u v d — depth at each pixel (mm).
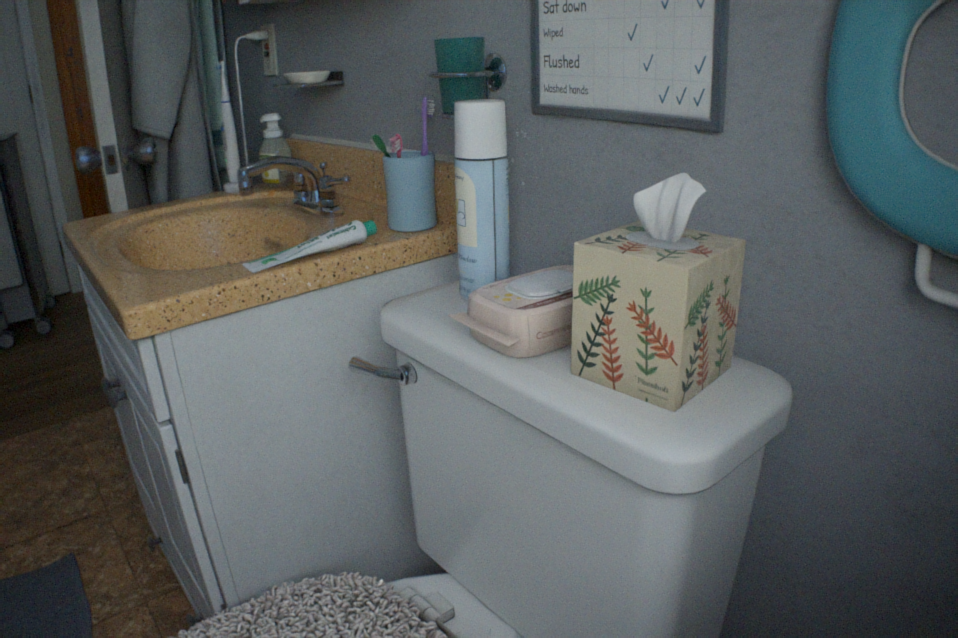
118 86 1218
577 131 788
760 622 758
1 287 2479
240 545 891
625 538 579
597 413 562
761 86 591
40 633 1196
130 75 1314
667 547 558
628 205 760
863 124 487
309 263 836
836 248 579
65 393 2207
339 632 720
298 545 958
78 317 2911
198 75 1404
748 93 604
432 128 1010
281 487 911
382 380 975
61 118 2969
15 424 2003
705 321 553
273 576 943
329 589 781
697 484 512
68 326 2809
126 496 1661
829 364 614
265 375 848
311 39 1234
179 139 1399
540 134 837
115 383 1025
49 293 3030
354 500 1004
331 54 1189
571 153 805
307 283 838
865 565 629
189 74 1382
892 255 538
